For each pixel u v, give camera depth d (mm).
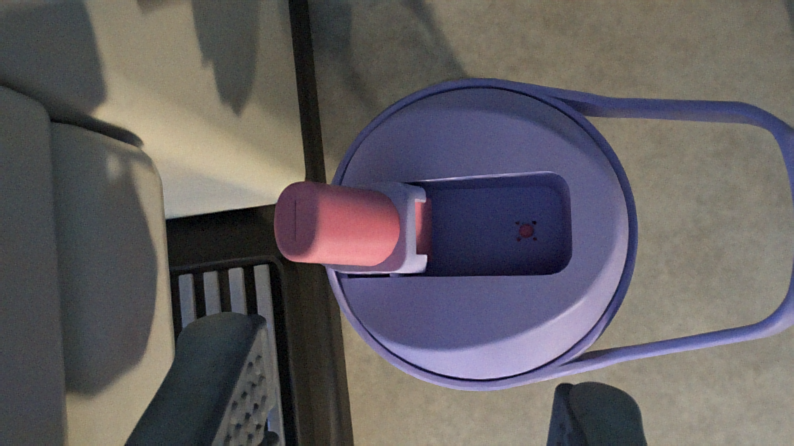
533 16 297
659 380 273
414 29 307
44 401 104
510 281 136
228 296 277
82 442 115
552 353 143
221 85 193
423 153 146
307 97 287
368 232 130
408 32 307
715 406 269
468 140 142
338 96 311
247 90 213
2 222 101
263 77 231
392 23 309
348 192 129
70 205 120
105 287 124
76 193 122
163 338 142
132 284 133
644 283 278
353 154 162
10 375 98
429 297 143
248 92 214
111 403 121
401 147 150
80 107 131
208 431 81
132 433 81
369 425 294
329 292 278
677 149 280
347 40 313
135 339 132
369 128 161
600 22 291
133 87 145
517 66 296
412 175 147
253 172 218
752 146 275
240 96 206
